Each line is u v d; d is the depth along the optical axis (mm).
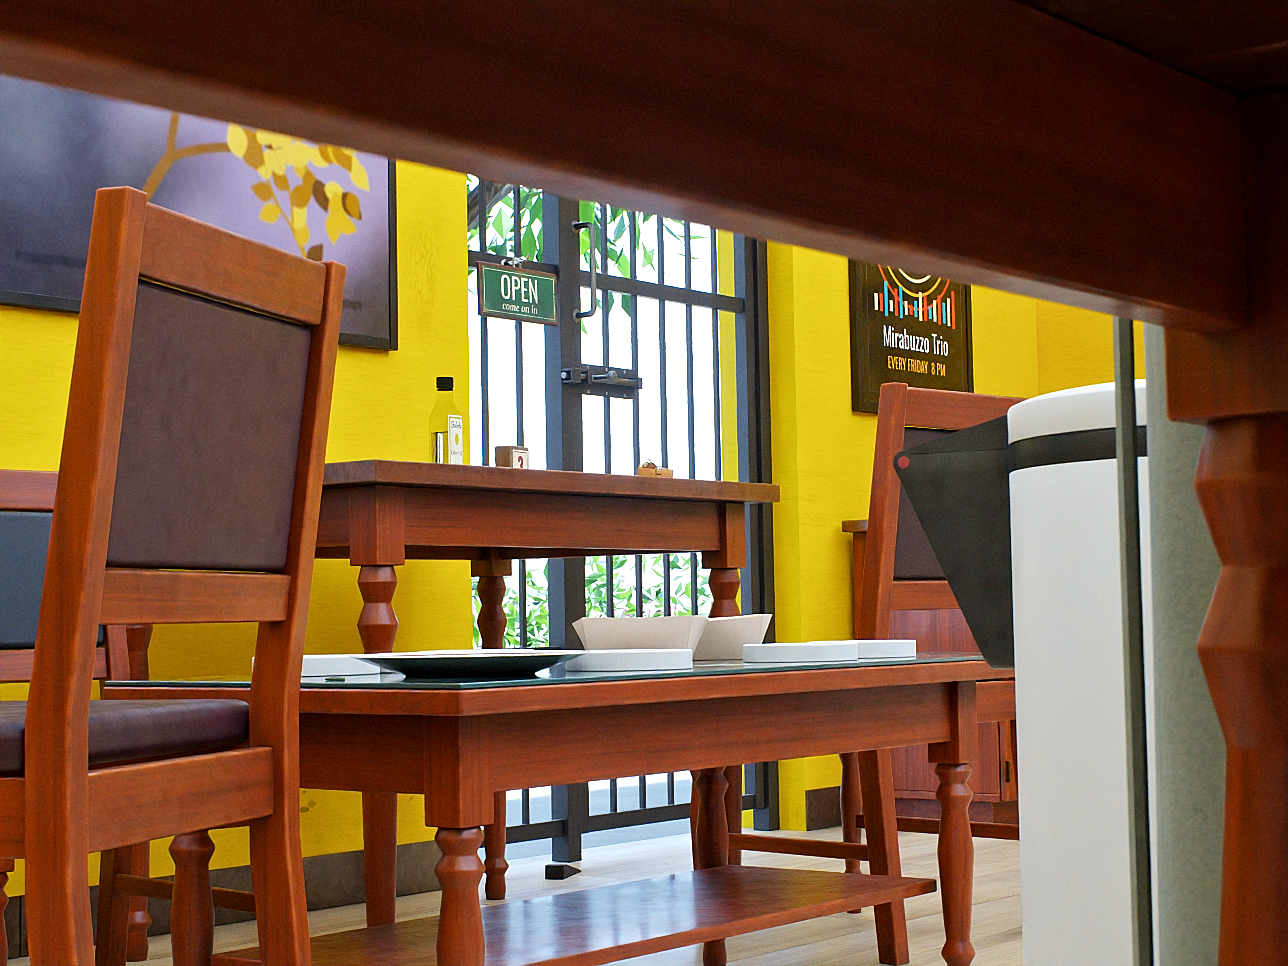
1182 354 791
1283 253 768
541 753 2301
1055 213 661
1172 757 902
